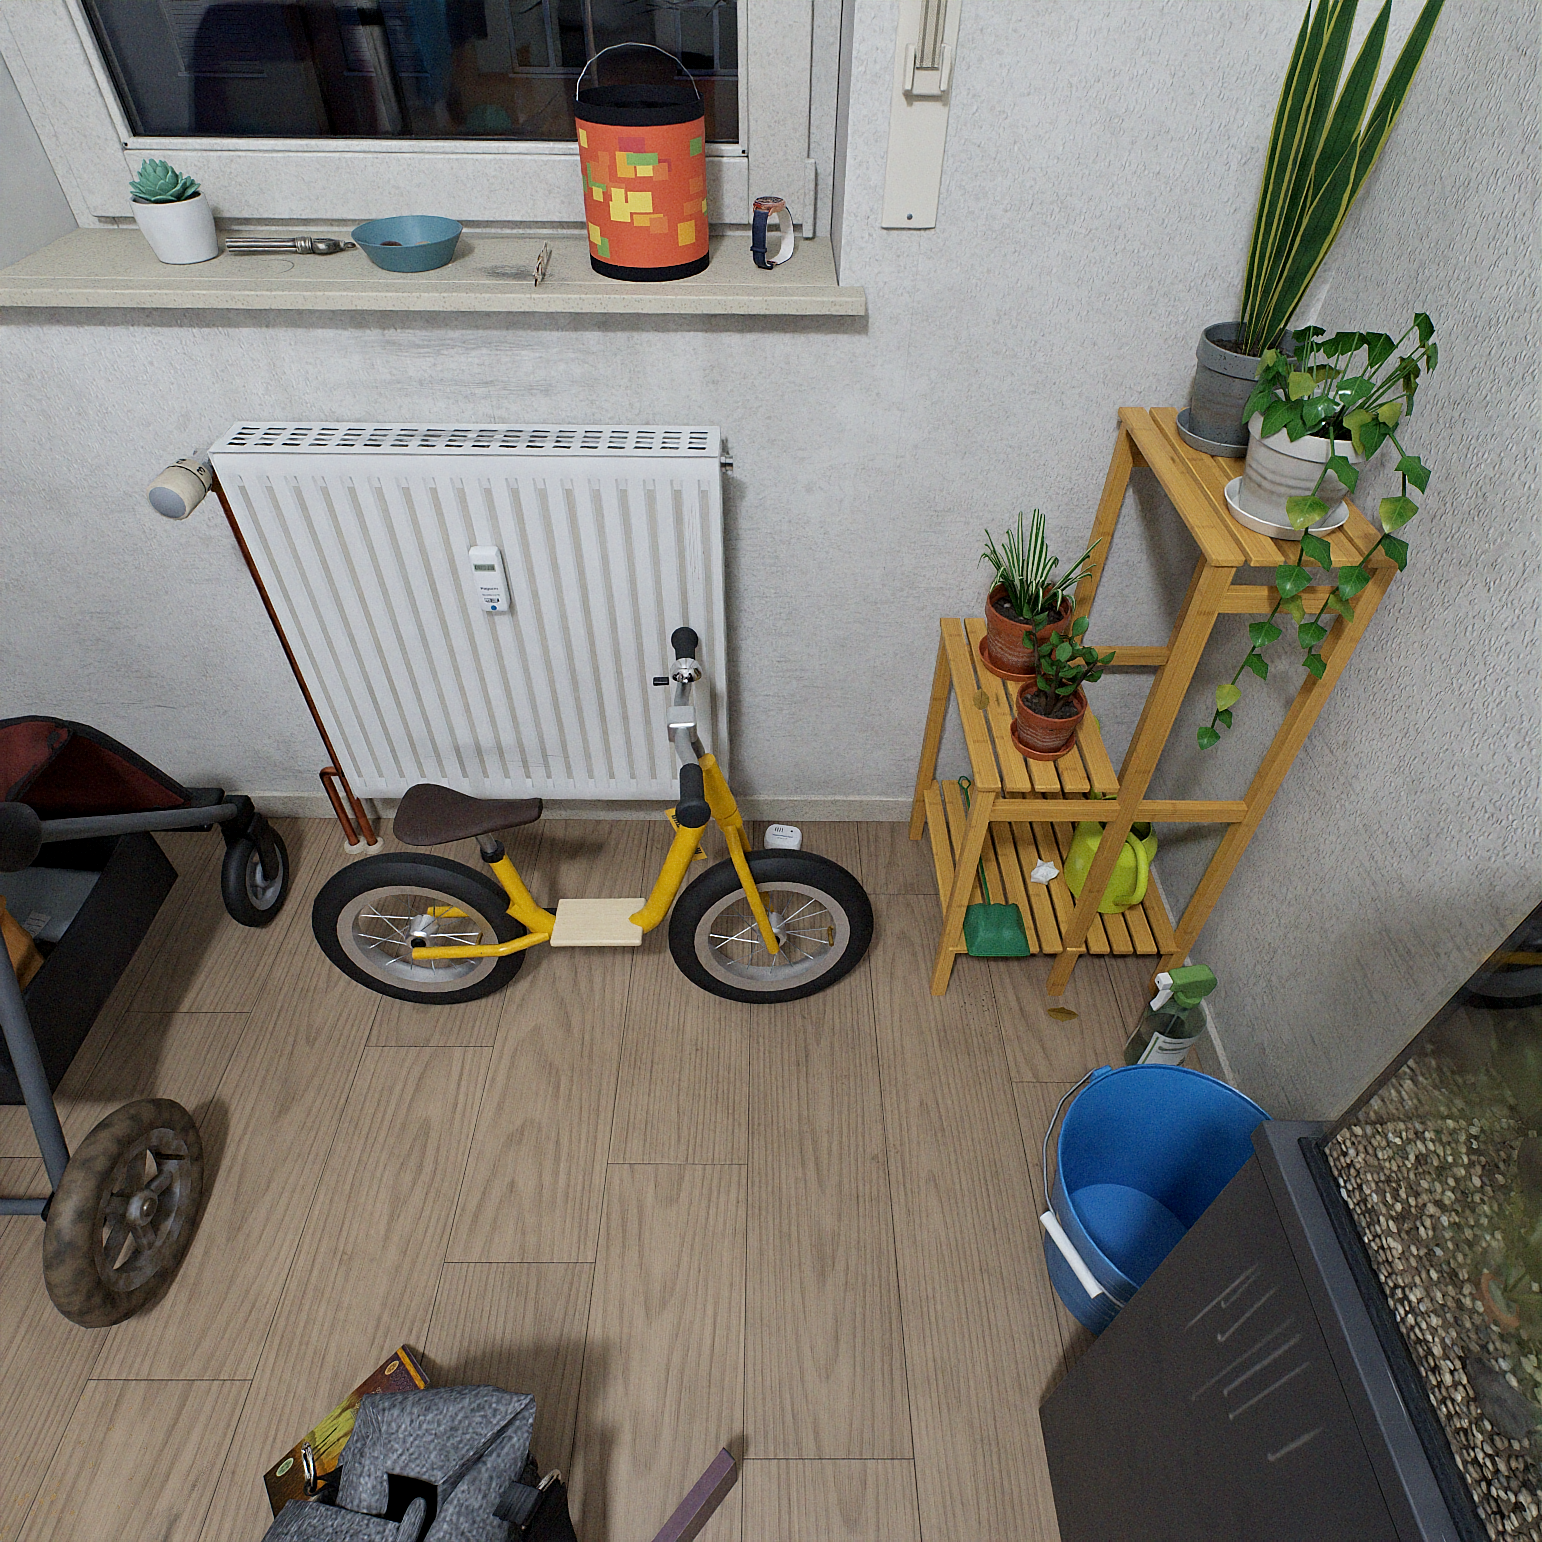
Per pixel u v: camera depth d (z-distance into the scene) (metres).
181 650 1.495
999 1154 1.311
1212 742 1.068
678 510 1.202
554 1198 1.263
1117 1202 1.261
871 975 1.518
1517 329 0.840
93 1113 1.340
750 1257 1.212
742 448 1.263
